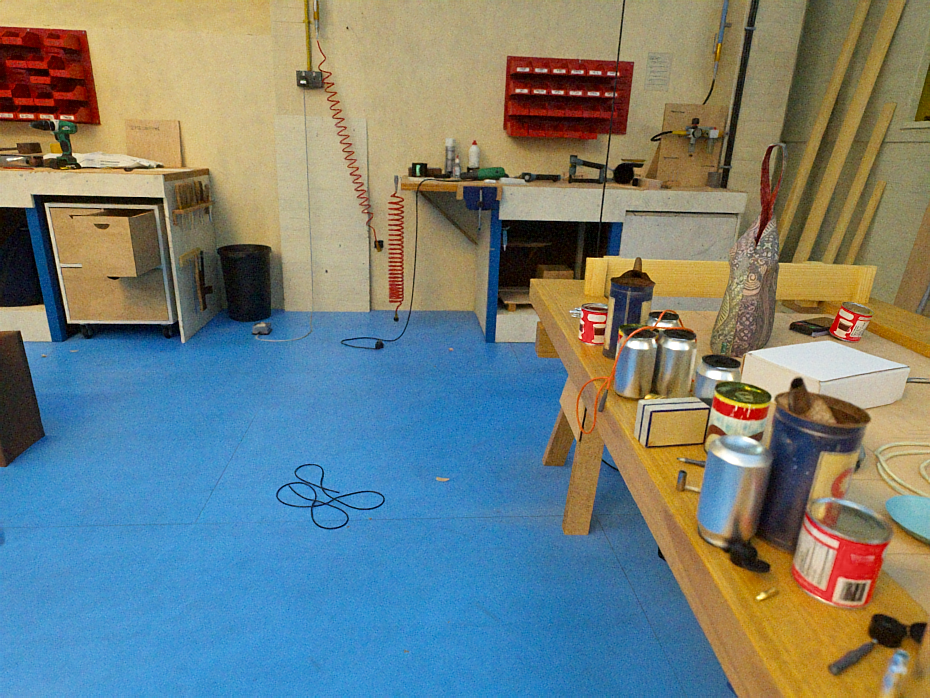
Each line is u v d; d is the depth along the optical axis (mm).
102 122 3531
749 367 1203
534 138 3759
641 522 1835
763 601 604
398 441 2281
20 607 1430
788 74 3469
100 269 2839
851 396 1110
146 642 1343
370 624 1414
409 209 3841
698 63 3691
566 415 1907
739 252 1385
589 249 3566
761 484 647
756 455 643
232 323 3648
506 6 3501
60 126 2983
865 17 3179
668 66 3681
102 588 1498
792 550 673
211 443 2220
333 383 2802
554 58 3601
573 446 2287
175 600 1467
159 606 1447
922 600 655
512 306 3456
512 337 3449
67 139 3032
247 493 1917
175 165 3588
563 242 3959
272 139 3637
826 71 3475
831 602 600
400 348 3307
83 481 1952
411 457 2169
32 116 3324
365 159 3704
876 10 3105
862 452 910
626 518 1853
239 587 1516
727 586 623
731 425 848
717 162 3567
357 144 3675
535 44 3581
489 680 1277
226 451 2167
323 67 3529
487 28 3531
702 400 934
